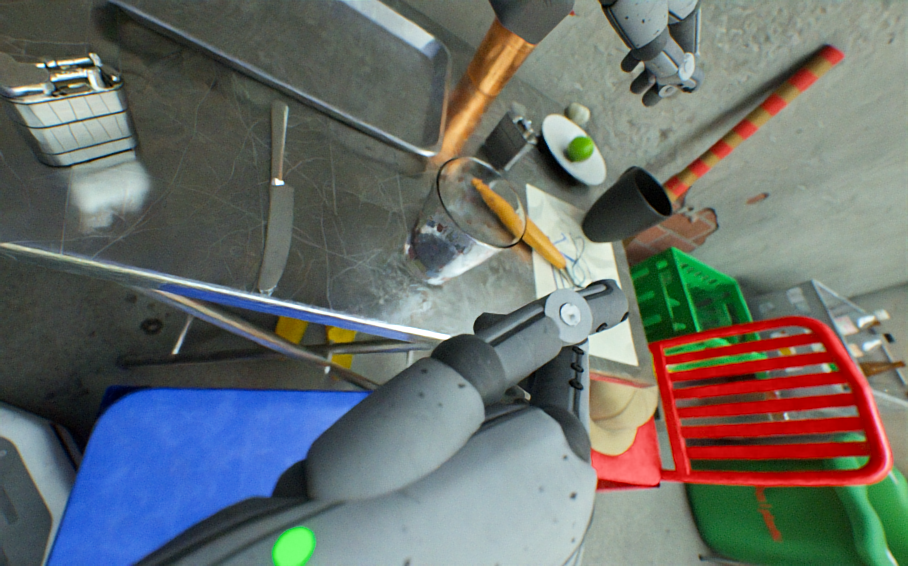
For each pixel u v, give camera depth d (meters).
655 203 0.515
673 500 1.425
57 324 0.717
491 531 0.055
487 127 0.536
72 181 0.242
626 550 1.209
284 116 0.343
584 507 0.066
